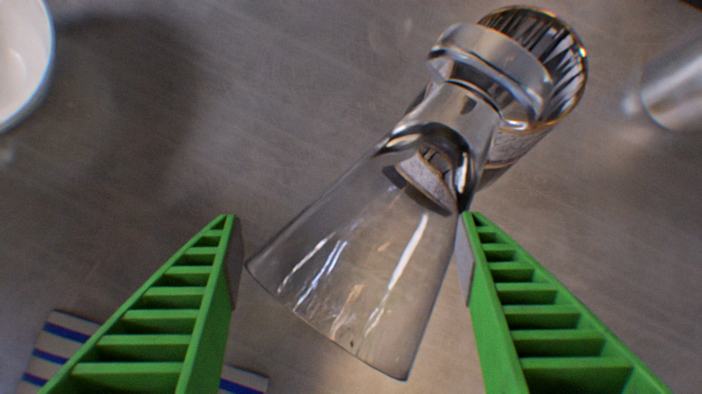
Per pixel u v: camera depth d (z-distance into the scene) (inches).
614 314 16.30
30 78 15.51
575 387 5.04
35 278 15.22
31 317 15.04
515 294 5.70
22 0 14.72
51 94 16.07
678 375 16.15
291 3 17.11
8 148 15.73
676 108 16.03
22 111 13.47
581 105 17.29
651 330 16.30
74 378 4.92
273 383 15.25
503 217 16.52
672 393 4.61
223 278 6.10
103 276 15.36
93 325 14.93
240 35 16.81
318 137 16.48
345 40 17.04
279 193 16.12
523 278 6.02
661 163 17.18
